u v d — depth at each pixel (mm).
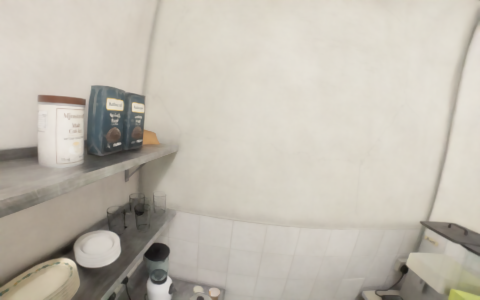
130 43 758
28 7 331
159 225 806
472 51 771
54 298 303
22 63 332
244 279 1034
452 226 765
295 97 909
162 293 838
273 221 984
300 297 1026
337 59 871
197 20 900
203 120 954
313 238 974
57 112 328
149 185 1015
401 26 812
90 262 441
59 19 390
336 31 854
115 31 637
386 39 832
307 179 947
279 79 905
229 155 963
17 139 341
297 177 950
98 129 496
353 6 827
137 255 581
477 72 803
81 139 405
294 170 947
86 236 528
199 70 928
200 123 956
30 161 341
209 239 1017
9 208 197
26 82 344
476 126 834
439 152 869
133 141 684
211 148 966
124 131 639
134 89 868
